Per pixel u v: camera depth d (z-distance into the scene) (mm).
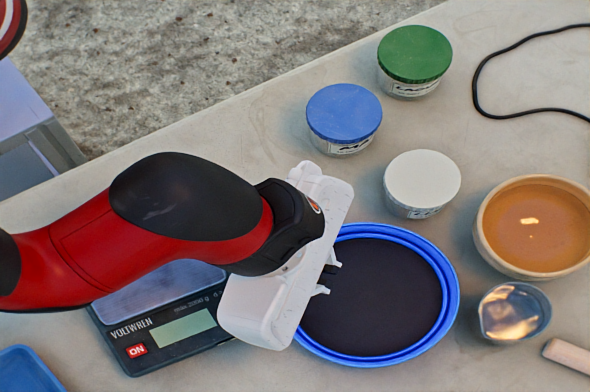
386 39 1351
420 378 1352
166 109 2209
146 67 2231
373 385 1350
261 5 2260
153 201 1020
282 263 1148
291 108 1434
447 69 1446
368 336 1360
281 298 1174
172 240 1039
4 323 1372
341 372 1355
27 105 1437
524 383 1349
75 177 1415
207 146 1423
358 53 1452
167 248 1045
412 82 1348
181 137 1426
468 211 1401
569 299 1373
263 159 1419
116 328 1334
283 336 1210
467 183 1409
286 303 1203
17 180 1919
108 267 1045
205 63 2232
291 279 1206
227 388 1351
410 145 1422
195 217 1027
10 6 1010
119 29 2250
